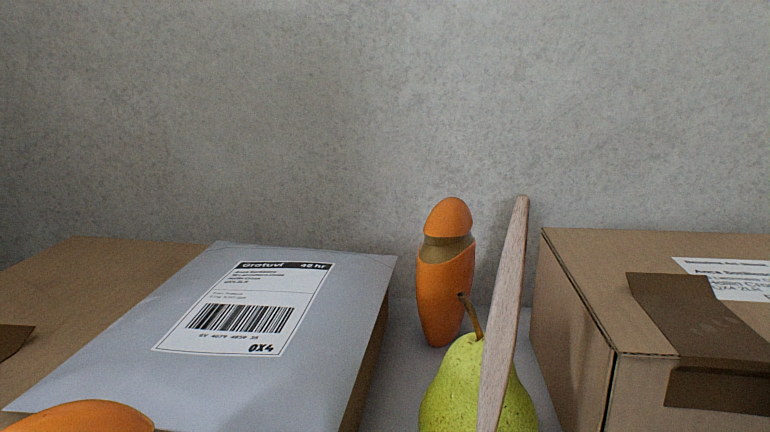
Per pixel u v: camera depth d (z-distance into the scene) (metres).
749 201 0.464
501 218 0.495
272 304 0.344
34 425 0.177
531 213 0.490
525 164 0.475
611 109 0.451
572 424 0.324
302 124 0.487
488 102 0.461
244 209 0.524
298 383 0.268
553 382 0.368
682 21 0.423
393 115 0.474
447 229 0.391
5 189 0.547
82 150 0.522
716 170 0.458
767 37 0.421
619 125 0.455
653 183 0.468
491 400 0.239
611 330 0.274
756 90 0.434
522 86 0.453
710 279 0.332
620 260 0.358
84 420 0.182
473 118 0.467
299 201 0.514
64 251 0.459
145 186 0.528
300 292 0.356
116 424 0.188
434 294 0.398
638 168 0.465
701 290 0.311
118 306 0.371
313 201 0.512
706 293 0.309
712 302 0.302
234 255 0.426
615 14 0.426
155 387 0.274
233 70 0.478
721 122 0.445
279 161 0.502
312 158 0.497
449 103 0.465
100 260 0.442
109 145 0.517
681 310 0.293
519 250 0.226
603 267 0.347
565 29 0.434
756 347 0.261
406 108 0.471
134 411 0.198
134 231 0.547
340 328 0.324
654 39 0.429
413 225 0.508
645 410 0.273
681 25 0.424
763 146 0.447
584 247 0.378
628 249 0.376
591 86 0.447
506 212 0.493
